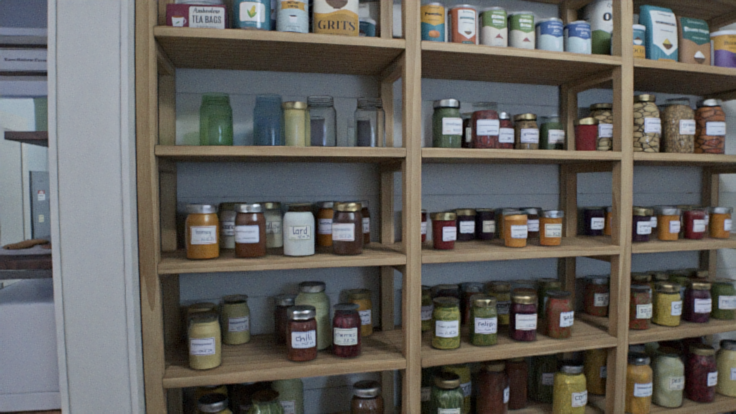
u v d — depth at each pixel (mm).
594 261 1640
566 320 1314
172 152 1042
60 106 898
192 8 1098
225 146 1067
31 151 4074
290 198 1400
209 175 1347
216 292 1365
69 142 905
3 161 3296
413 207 1172
